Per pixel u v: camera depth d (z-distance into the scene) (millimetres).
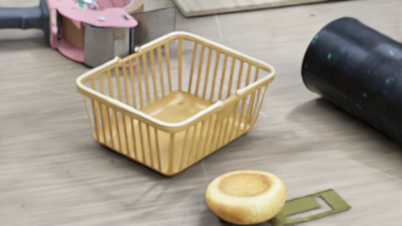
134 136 1134
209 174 1160
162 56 1380
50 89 1299
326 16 1496
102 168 1162
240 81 1226
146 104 1278
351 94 1212
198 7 1476
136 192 1127
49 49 1385
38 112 1254
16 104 1267
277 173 1166
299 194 1134
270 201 1055
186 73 1345
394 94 1168
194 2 1489
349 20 1263
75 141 1205
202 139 1209
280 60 1382
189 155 1138
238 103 1162
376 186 1151
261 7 1502
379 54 1202
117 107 1119
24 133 1214
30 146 1192
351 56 1215
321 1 1537
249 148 1206
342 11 1512
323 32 1250
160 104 1263
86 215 1089
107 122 1207
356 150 1210
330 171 1173
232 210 1055
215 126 1149
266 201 1054
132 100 1285
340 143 1221
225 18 1478
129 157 1165
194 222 1087
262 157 1191
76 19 1324
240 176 1096
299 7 1517
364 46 1216
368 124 1258
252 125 1214
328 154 1201
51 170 1155
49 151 1186
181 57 1266
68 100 1279
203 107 1264
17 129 1221
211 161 1181
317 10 1511
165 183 1143
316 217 1097
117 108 1120
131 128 1130
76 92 1296
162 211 1100
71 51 1371
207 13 1478
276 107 1283
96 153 1186
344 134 1238
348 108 1232
